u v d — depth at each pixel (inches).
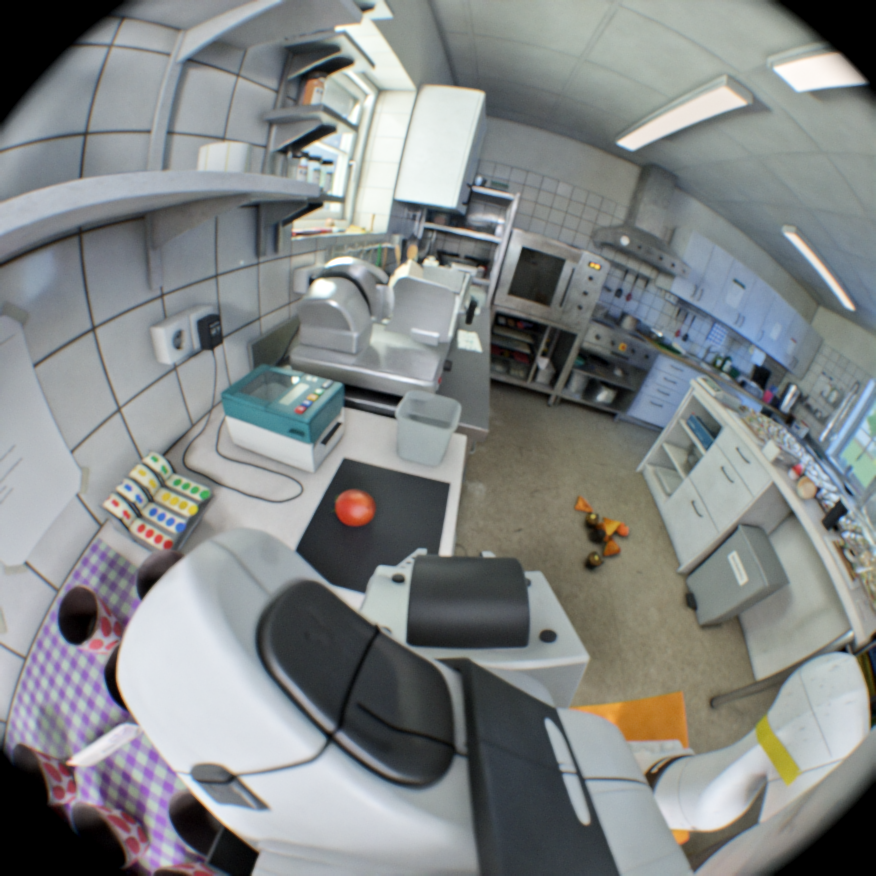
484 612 3.28
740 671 37.63
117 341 11.43
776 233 55.49
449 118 39.26
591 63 26.93
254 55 7.43
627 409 110.64
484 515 66.41
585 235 95.84
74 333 7.94
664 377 102.49
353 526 18.27
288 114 13.14
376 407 29.39
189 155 9.91
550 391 108.69
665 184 69.07
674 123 33.97
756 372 111.60
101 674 5.61
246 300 23.91
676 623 49.42
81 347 8.73
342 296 26.35
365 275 27.40
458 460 25.40
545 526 67.05
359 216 53.20
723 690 34.72
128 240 9.30
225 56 5.66
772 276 82.02
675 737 10.83
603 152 73.57
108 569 10.08
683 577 59.92
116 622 7.84
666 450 80.47
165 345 14.61
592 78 32.59
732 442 53.73
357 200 50.97
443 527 19.73
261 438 19.68
